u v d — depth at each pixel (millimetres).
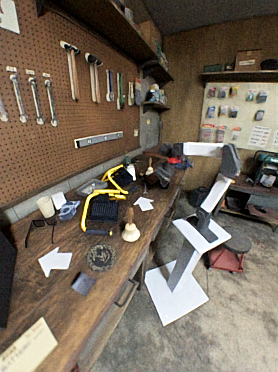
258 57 1065
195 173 2349
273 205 1345
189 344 671
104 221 602
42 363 194
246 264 1146
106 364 597
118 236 558
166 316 827
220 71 1340
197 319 800
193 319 804
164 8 1084
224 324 743
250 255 1230
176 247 1450
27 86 510
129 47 944
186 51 1547
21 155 580
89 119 918
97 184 1008
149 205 755
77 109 803
